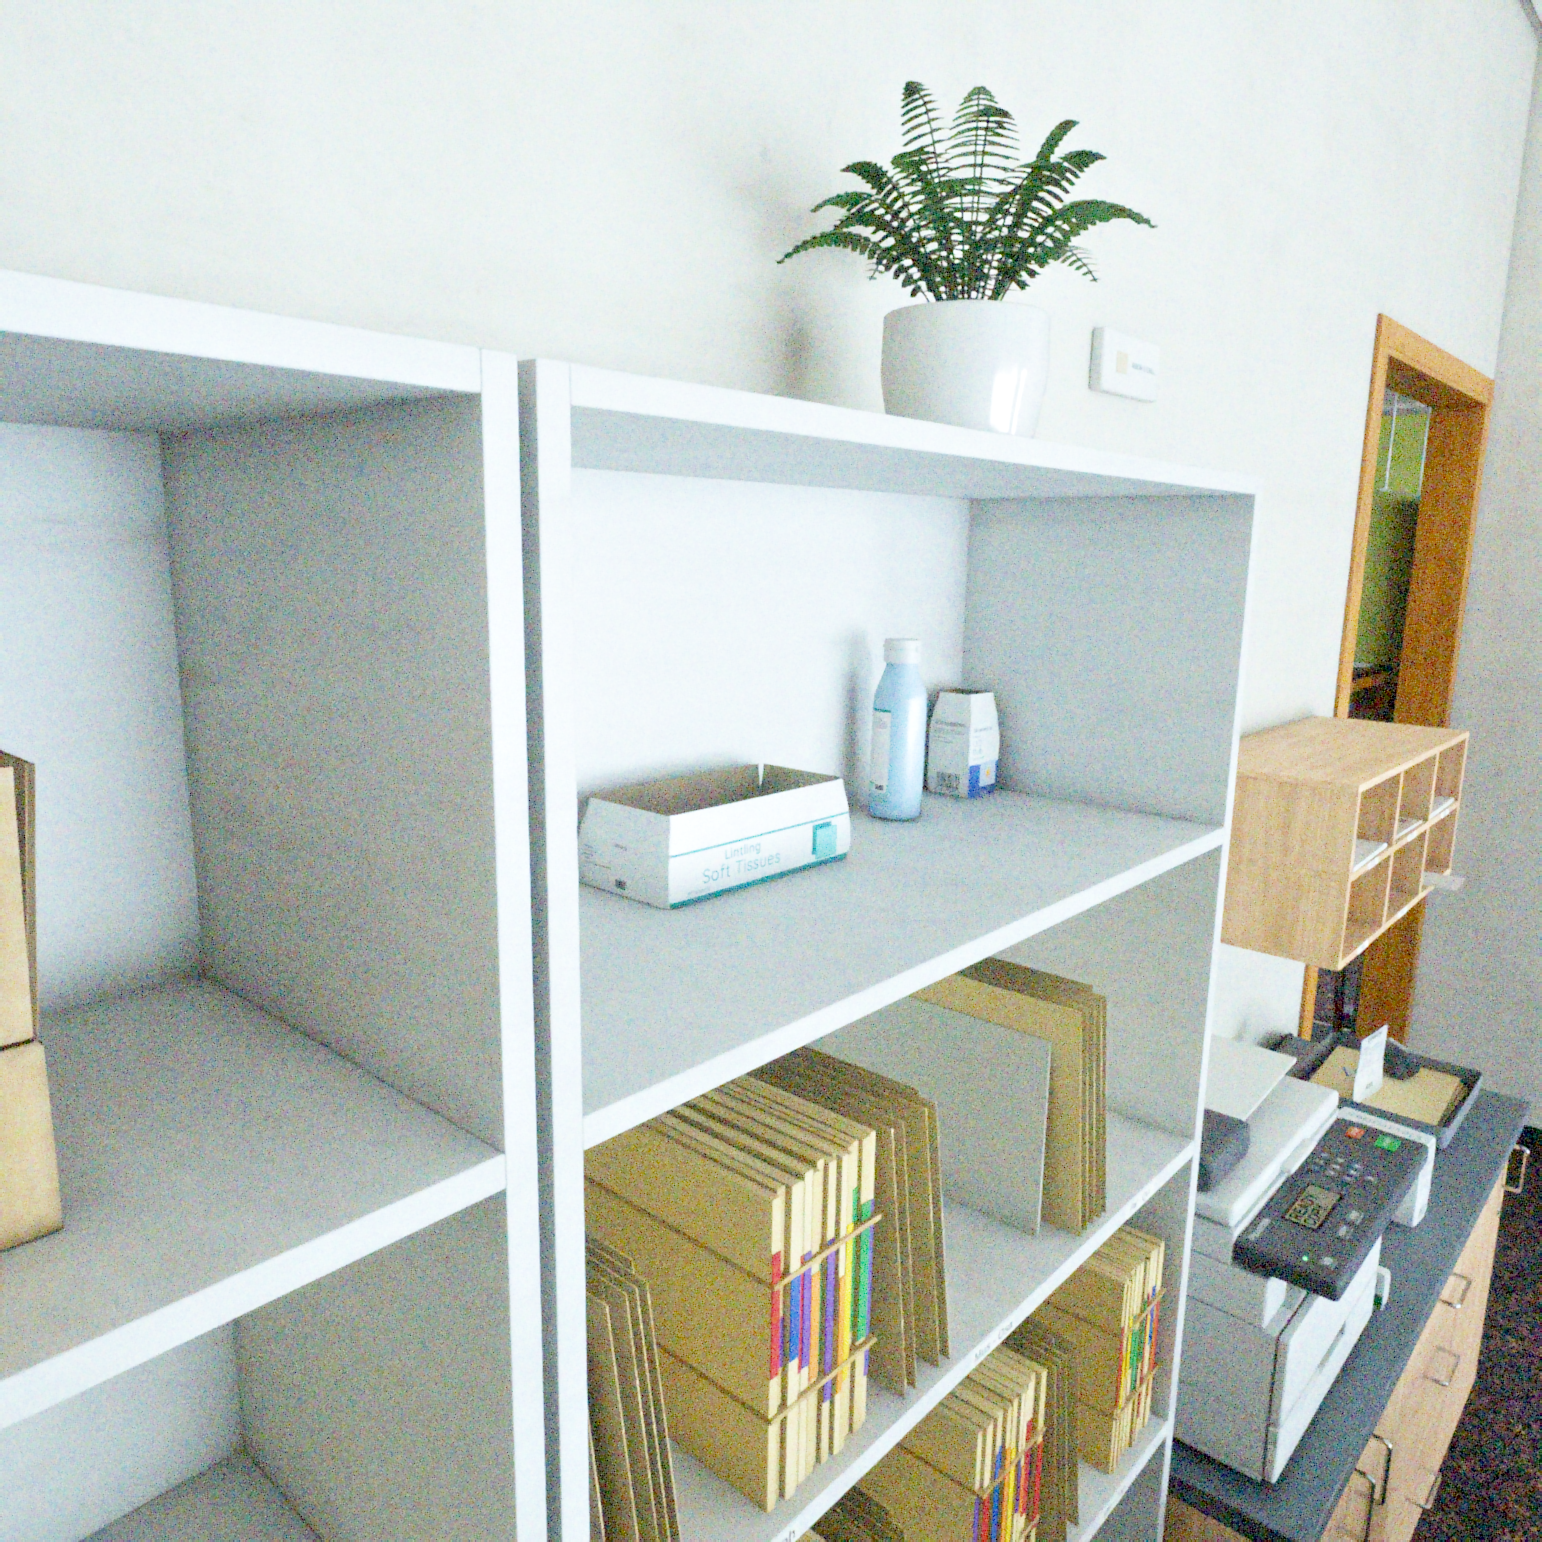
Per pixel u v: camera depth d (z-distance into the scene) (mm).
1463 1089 2396
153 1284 439
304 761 620
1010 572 1337
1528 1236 3175
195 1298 434
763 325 1071
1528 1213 3286
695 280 1000
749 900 929
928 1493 1064
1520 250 3309
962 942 838
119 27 651
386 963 589
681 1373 817
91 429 661
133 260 672
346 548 561
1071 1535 1188
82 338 362
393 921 579
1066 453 844
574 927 550
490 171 838
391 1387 651
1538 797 3458
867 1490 1117
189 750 721
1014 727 1361
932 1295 895
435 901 549
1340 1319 1516
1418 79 2452
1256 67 1820
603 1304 618
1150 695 1244
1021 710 1352
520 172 856
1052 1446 1123
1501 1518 2239
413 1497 651
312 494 576
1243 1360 1369
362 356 432
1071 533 1280
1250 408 2000
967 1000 1107
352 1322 674
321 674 594
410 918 567
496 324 859
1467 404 3325
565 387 503
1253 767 1881
